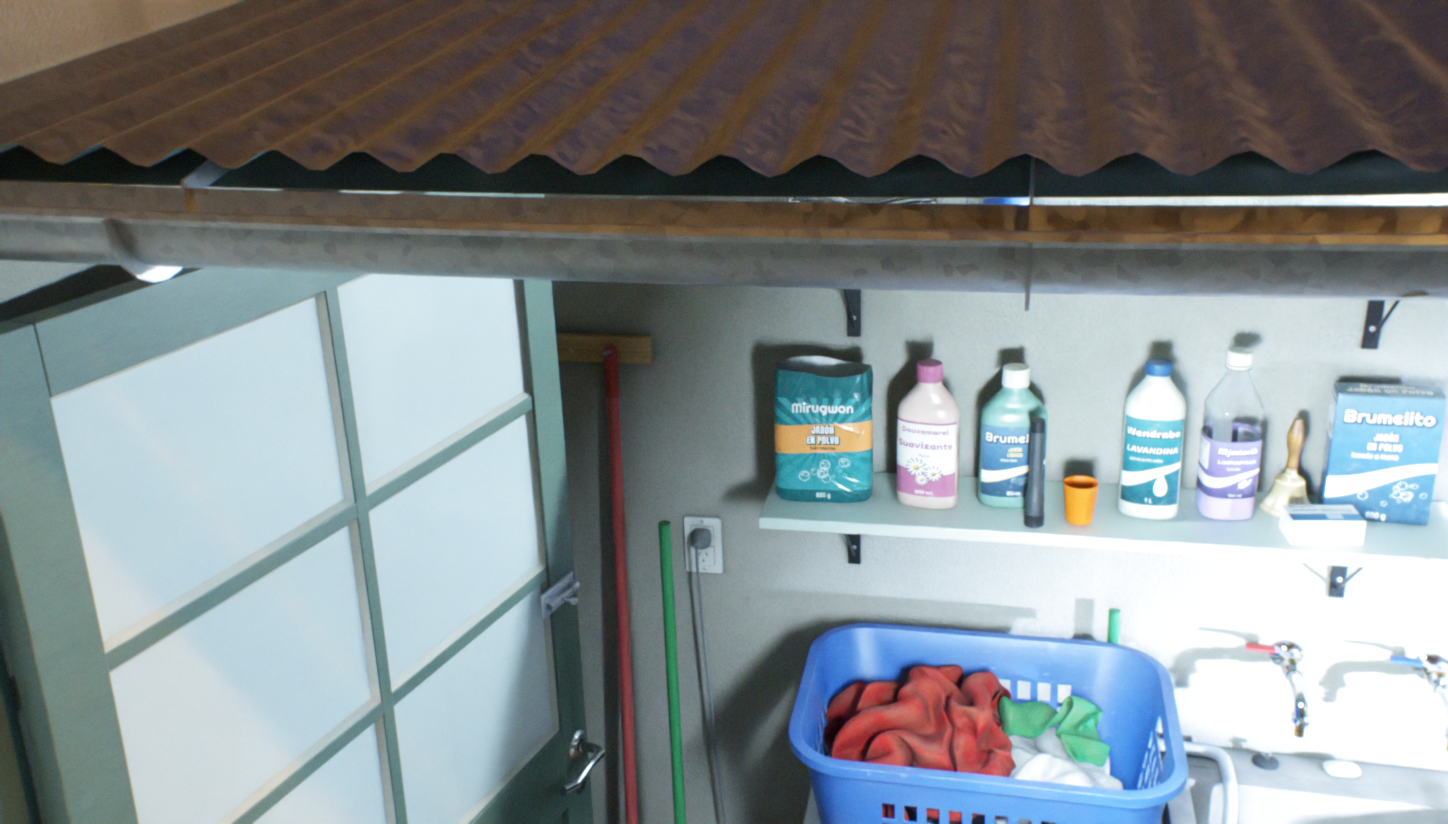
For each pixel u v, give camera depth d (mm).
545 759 2346
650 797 2963
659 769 2933
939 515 2414
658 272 1065
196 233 1118
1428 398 2257
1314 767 2591
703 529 2694
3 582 1399
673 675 2558
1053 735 2414
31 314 1397
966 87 1306
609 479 2713
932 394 2368
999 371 2480
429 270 1108
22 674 1437
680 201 1136
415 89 1408
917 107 1228
